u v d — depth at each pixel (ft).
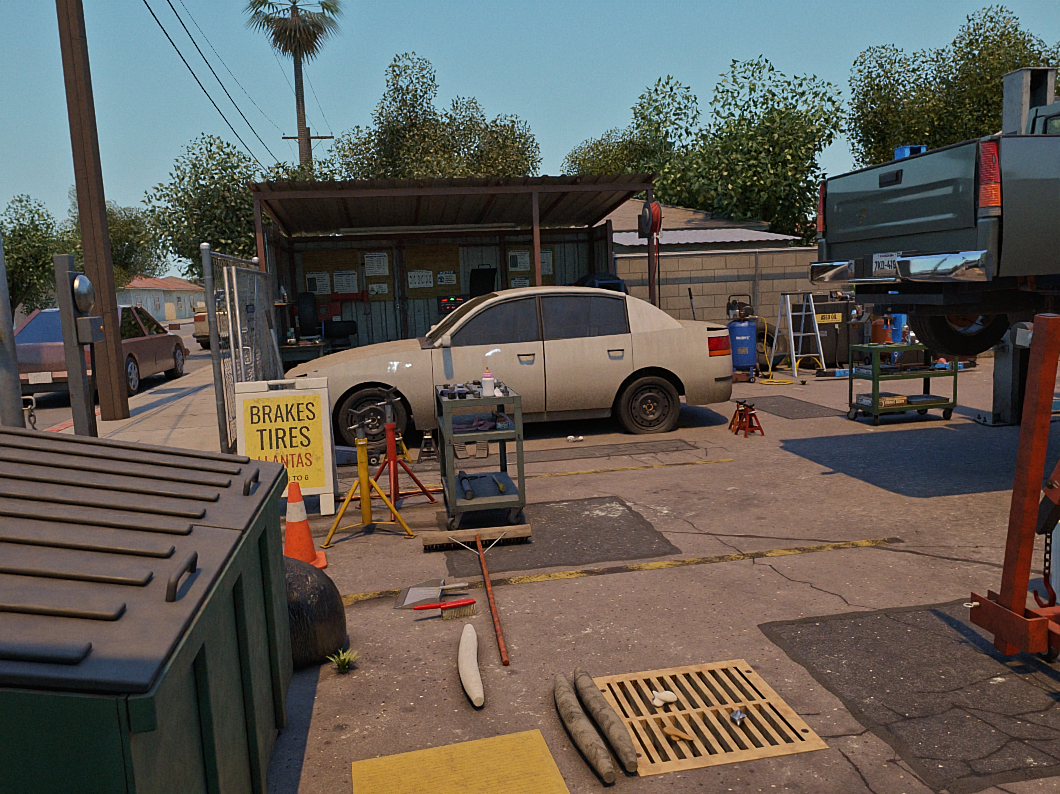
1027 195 14.029
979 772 7.383
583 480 19.172
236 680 6.299
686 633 10.579
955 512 15.316
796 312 38.538
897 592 11.617
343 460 21.875
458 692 9.294
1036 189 14.054
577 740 7.954
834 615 10.922
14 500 6.199
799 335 37.410
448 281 41.703
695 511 16.167
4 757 3.792
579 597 11.969
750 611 11.187
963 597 11.334
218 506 6.931
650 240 33.052
